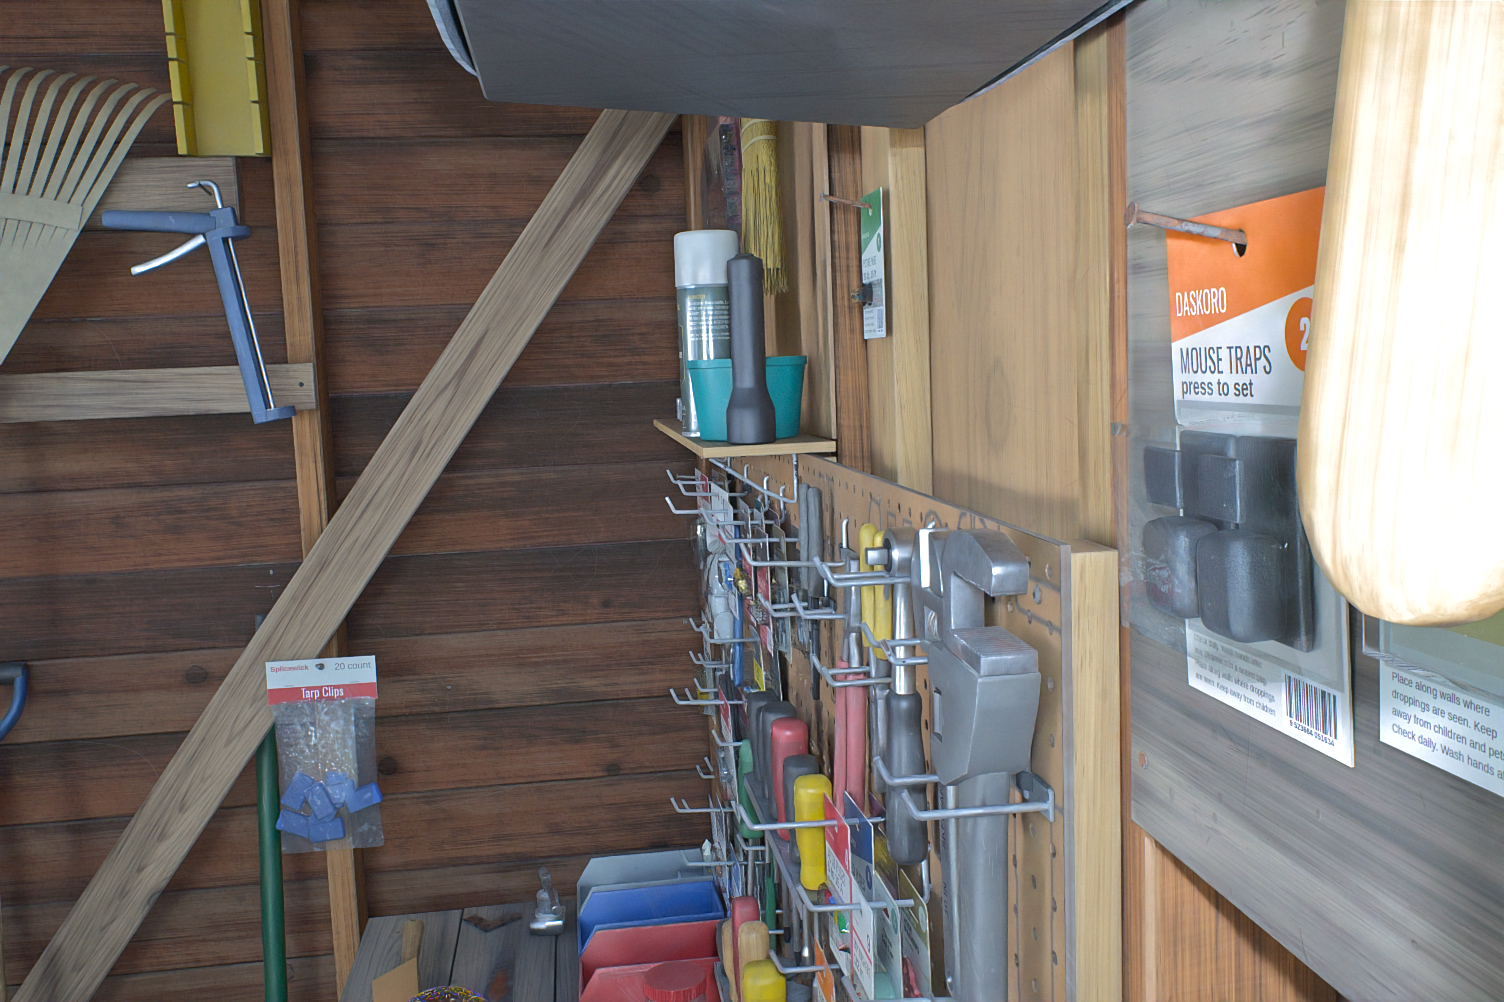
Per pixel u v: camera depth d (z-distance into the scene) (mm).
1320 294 206
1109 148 544
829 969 893
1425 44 183
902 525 802
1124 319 538
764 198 1191
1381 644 351
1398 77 188
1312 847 403
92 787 1899
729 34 448
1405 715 343
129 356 1842
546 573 1957
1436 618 182
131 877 1810
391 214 1871
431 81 1860
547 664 1969
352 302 1876
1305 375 210
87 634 1875
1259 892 436
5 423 1828
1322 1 373
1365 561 191
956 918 664
